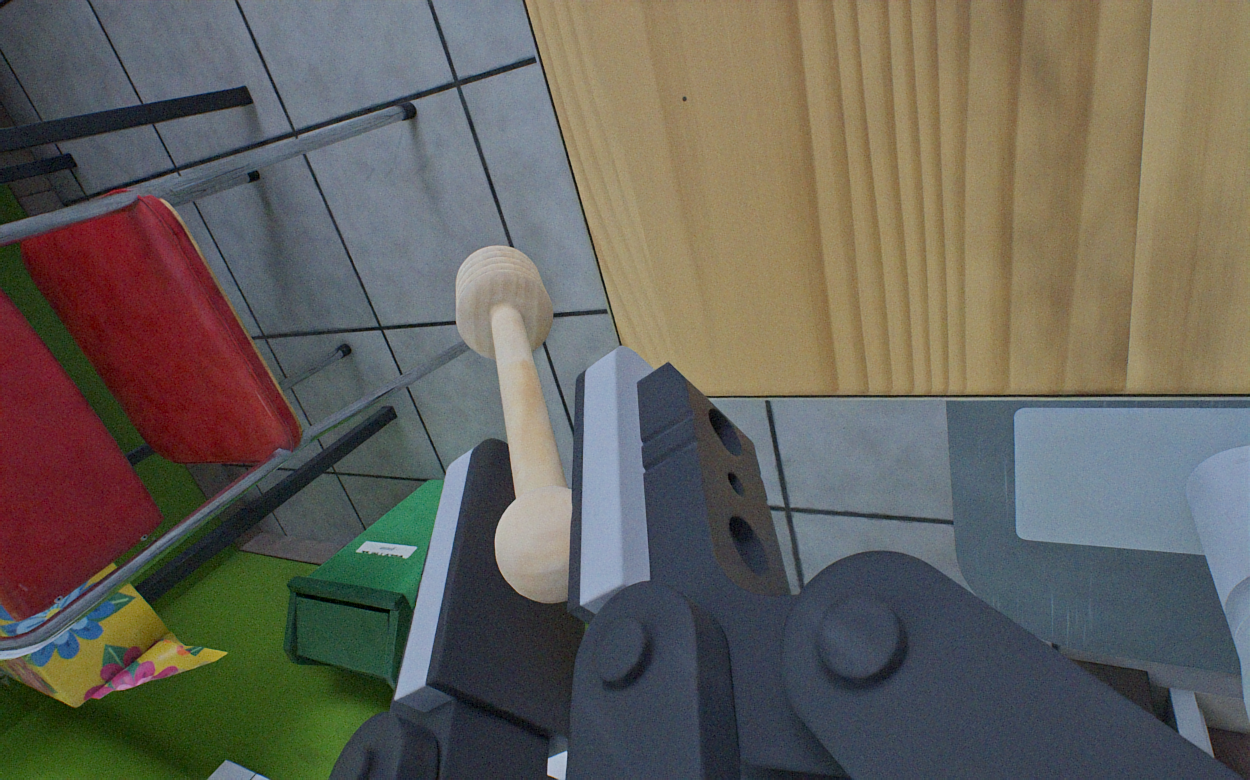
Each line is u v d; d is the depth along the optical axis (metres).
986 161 0.158
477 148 1.107
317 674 1.524
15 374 0.700
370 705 1.402
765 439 1.147
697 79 0.177
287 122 1.257
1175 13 0.132
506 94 1.037
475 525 0.086
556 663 0.084
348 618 1.255
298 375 1.383
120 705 1.599
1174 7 0.132
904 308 0.183
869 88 0.161
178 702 1.558
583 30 0.183
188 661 1.069
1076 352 0.170
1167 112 0.140
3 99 1.608
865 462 1.085
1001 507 0.693
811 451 1.119
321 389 1.635
